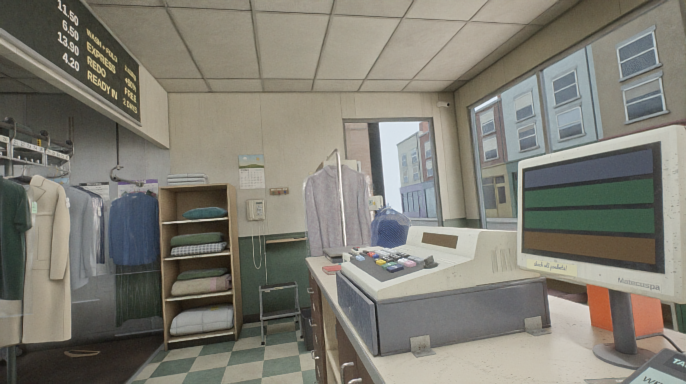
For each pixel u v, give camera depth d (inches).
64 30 74.19
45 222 78.78
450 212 171.68
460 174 174.59
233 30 103.92
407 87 165.57
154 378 100.54
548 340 26.42
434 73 149.99
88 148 140.52
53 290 79.19
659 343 24.30
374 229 68.25
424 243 38.29
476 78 157.03
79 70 79.24
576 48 106.13
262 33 107.09
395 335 26.16
